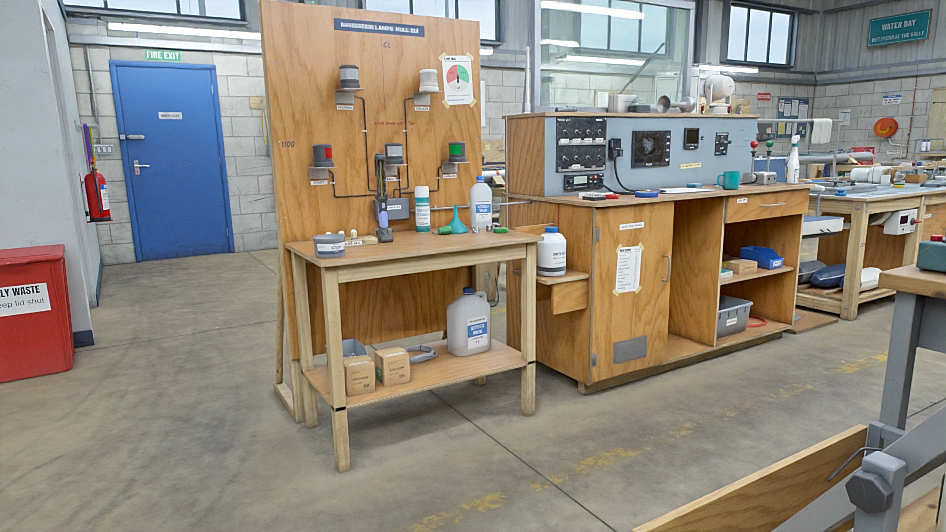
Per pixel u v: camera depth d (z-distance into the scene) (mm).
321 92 2381
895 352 1335
